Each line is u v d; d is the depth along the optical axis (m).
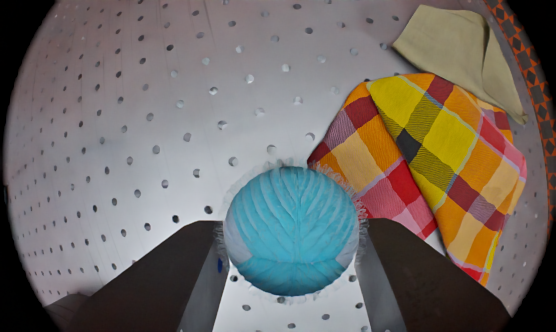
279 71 0.166
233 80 0.166
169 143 0.165
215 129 0.165
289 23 0.167
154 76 0.168
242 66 0.167
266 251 0.070
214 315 0.075
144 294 0.056
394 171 0.159
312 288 0.074
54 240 0.164
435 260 0.066
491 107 0.159
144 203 0.164
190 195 0.163
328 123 0.164
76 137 0.167
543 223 0.155
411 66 0.165
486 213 0.137
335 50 0.166
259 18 0.168
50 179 0.167
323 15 0.167
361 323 0.157
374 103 0.161
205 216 0.163
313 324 0.158
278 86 0.165
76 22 0.174
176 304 0.055
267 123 0.164
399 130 0.148
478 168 0.135
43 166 0.167
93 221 0.164
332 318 0.158
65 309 0.117
